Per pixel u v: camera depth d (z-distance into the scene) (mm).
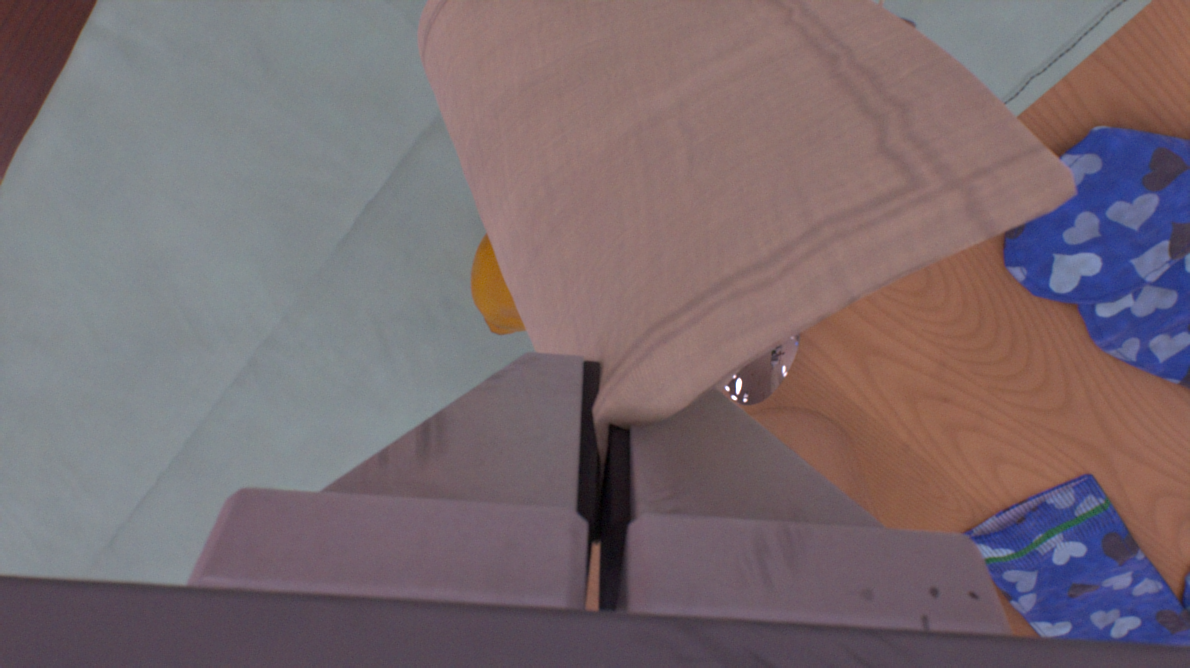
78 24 669
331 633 53
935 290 450
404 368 480
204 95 401
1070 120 401
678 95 145
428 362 477
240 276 451
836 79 116
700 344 87
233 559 68
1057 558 542
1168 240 415
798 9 152
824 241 88
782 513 82
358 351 474
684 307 93
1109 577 544
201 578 67
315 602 55
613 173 137
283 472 521
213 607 54
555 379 99
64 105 403
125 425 504
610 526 86
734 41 153
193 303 460
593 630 55
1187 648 58
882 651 55
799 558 73
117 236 440
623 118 149
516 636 54
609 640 54
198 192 426
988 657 55
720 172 113
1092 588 551
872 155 95
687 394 86
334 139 411
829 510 83
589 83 167
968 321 459
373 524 72
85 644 51
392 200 427
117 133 410
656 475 86
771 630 56
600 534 103
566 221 139
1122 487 518
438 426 90
